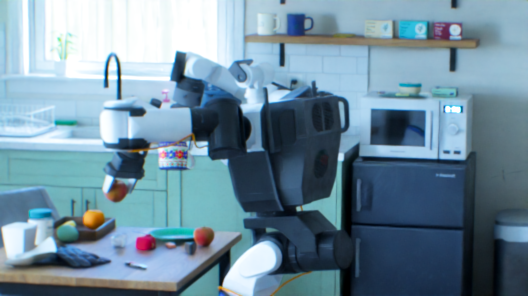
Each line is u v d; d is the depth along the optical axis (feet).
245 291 14.604
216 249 16.832
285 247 14.371
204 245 16.925
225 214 21.590
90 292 15.462
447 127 21.486
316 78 23.078
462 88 22.798
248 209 14.414
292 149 14.043
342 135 23.076
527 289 21.952
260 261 14.410
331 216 21.330
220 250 16.877
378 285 21.602
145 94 23.523
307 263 14.325
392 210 21.397
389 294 21.599
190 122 13.668
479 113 22.819
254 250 14.424
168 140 13.714
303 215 14.353
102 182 21.768
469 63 22.722
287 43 23.060
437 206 21.290
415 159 21.824
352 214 21.499
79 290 15.477
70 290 15.492
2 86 23.867
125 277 15.339
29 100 23.835
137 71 23.779
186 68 15.517
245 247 21.595
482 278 23.216
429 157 21.595
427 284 21.491
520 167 22.854
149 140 13.662
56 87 23.726
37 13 23.878
